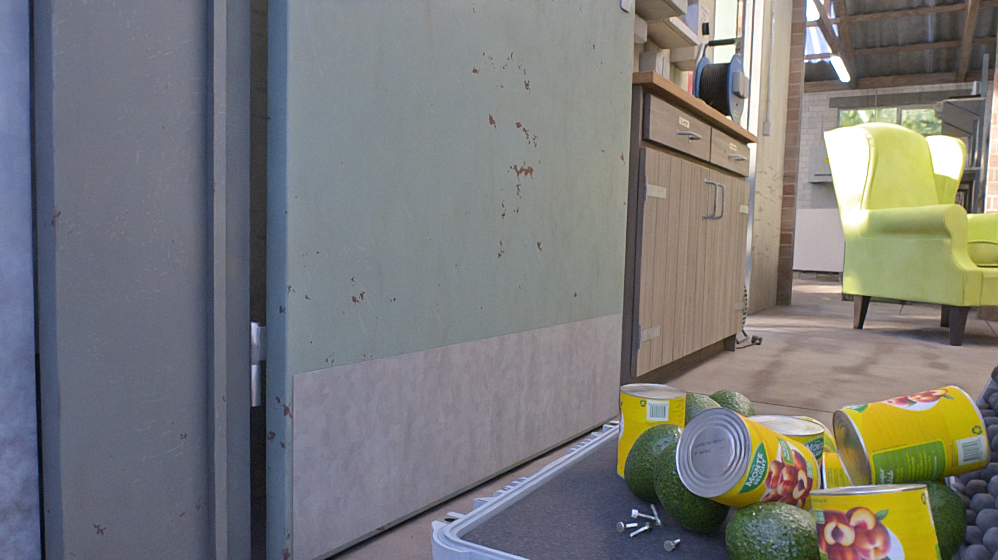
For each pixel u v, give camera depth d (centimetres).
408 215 99.5
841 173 368.5
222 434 79.6
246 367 83.4
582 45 139.4
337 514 91.5
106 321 68.7
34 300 70.2
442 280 107.0
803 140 1074.5
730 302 258.2
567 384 143.2
